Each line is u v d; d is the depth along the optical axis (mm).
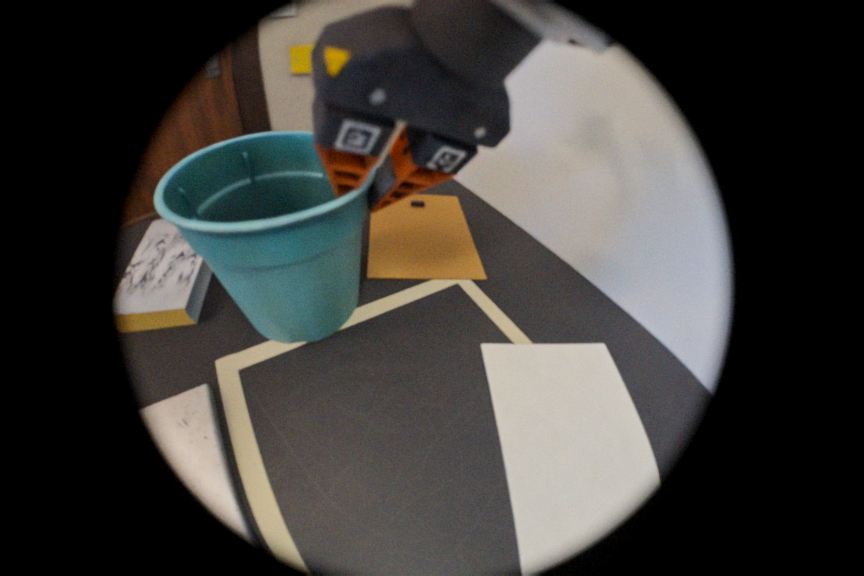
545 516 186
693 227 255
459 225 444
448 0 77
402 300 323
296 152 256
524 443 226
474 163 509
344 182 168
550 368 281
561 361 289
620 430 239
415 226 427
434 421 233
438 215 457
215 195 226
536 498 196
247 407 219
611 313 350
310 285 207
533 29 76
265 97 782
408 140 164
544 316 332
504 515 187
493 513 188
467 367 273
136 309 233
